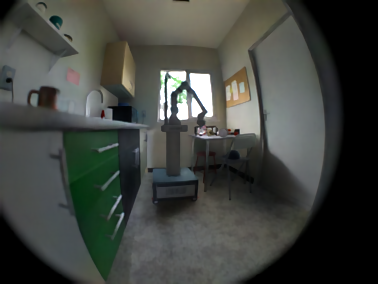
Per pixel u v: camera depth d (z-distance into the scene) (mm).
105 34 1515
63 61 795
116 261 411
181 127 1338
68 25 736
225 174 1864
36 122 142
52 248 110
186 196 1163
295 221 396
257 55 1278
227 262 350
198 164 2226
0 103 74
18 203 91
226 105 2234
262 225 556
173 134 1356
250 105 1520
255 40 1182
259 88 1344
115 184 587
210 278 268
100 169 443
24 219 88
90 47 1188
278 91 1013
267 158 1174
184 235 680
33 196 129
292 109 825
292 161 775
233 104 1976
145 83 2360
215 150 2244
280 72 938
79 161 312
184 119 2325
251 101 1492
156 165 2233
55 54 676
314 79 513
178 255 487
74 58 938
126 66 1695
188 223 823
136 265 402
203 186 1537
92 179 371
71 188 253
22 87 441
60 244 138
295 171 707
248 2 1028
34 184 141
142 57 2409
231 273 259
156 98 2334
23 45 378
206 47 2422
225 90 2242
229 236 574
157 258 468
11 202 78
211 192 1337
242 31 1408
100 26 1318
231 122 2081
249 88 1509
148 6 1395
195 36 2088
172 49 2421
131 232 715
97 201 378
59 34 502
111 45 1590
